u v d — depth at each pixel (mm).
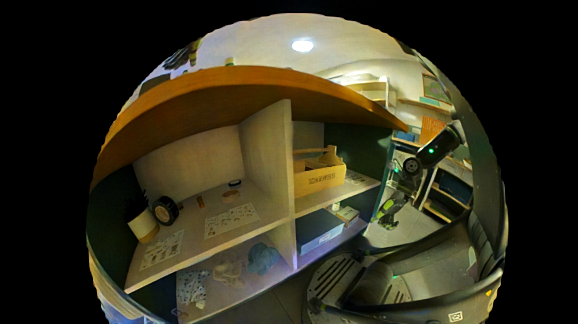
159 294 385
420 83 694
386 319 218
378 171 759
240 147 721
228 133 629
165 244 356
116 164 144
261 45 830
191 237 388
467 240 177
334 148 638
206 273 650
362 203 982
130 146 131
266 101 251
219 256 773
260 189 655
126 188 298
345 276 542
